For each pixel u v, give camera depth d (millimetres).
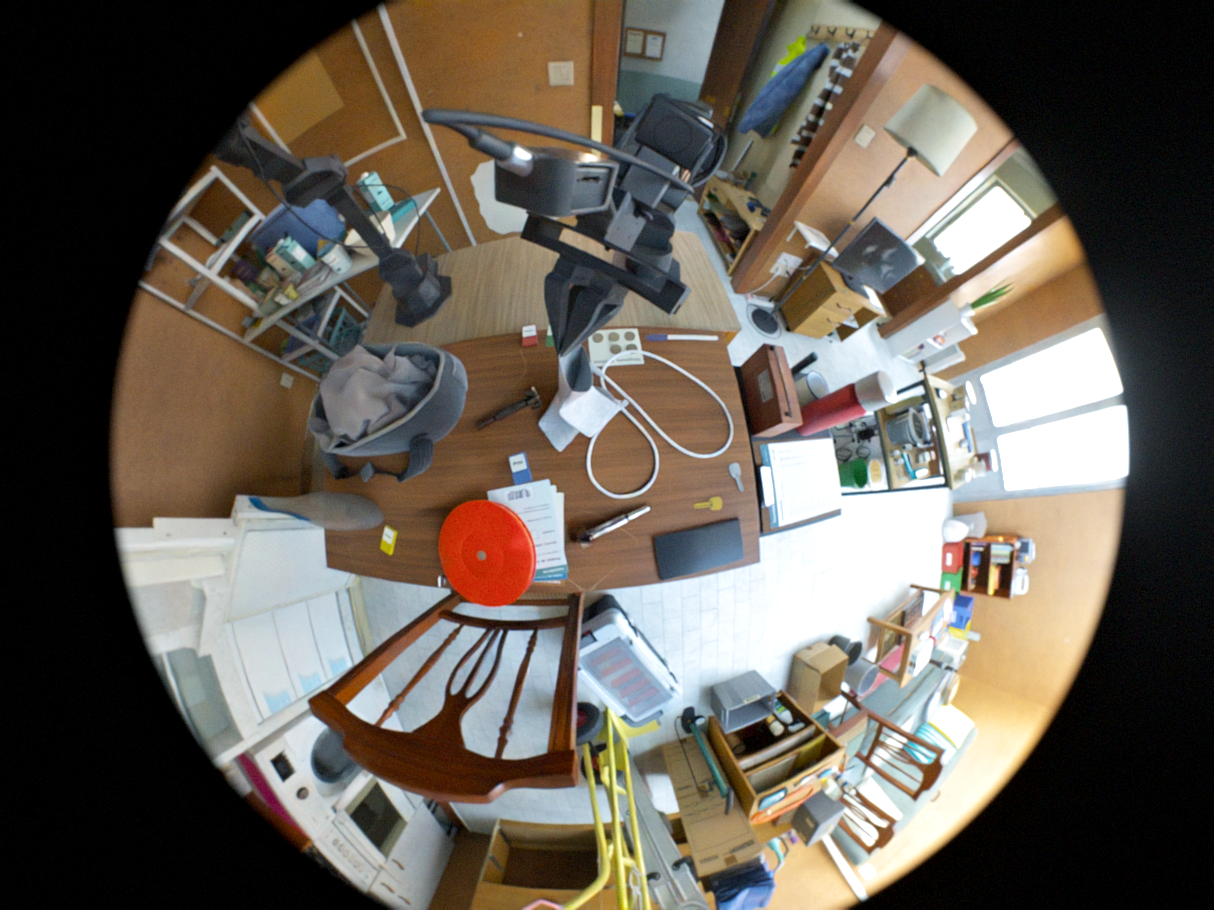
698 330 439
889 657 980
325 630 555
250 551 237
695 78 1066
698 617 1036
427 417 286
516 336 403
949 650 747
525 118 374
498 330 509
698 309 568
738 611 1054
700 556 354
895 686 836
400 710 727
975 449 721
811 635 1049
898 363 1600
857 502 1233
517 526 315
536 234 144
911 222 484
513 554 309
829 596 1102
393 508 328
